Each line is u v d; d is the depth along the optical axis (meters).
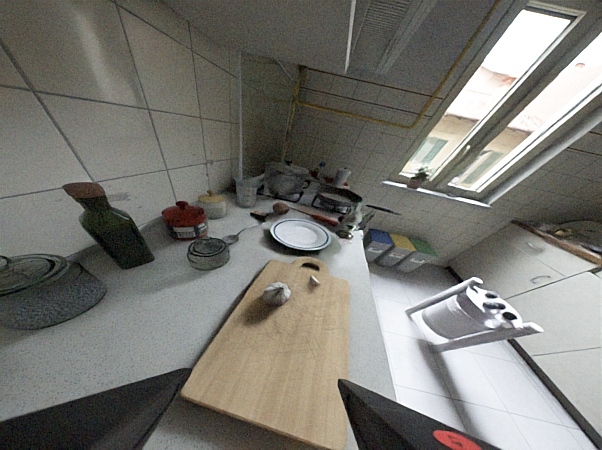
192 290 0.304
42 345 0.204
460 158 1.230
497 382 0.976
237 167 0.737
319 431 0.180
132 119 0.309
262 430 0.181
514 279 1.288
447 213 1.497
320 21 0.245
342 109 1.120
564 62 0.893
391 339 1.074
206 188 0.590
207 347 0.235
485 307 0.809
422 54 0.906
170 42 0.318
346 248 0.524
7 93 0.190
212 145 0.535
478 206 1.366
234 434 0.175
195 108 0.424
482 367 1.034
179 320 0.258
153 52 0.300
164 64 0.323
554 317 1.039
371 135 1.192
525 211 1.371
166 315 0.260
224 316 0.276
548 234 1.209
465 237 1.635
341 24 0.241
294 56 0.380
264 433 0.180
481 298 0.861
